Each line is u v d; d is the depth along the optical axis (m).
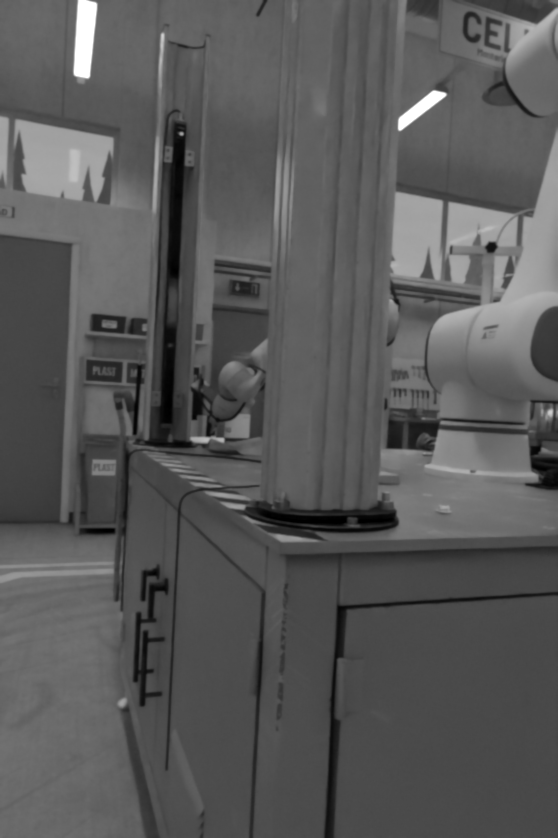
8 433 4.487
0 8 6.307
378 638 0.654
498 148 8.403
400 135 7.897
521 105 1.474
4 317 4.443
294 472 0.704
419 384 8.158
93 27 5.057
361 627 0.647
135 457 1.772
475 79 8.232
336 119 0.694
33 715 1.832
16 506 4.528
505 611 0.709
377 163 0.714
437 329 1.413
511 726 0.719
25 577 3.203
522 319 1.144
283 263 0.724
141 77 6.800
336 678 0.634
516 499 1.017
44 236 4.493
